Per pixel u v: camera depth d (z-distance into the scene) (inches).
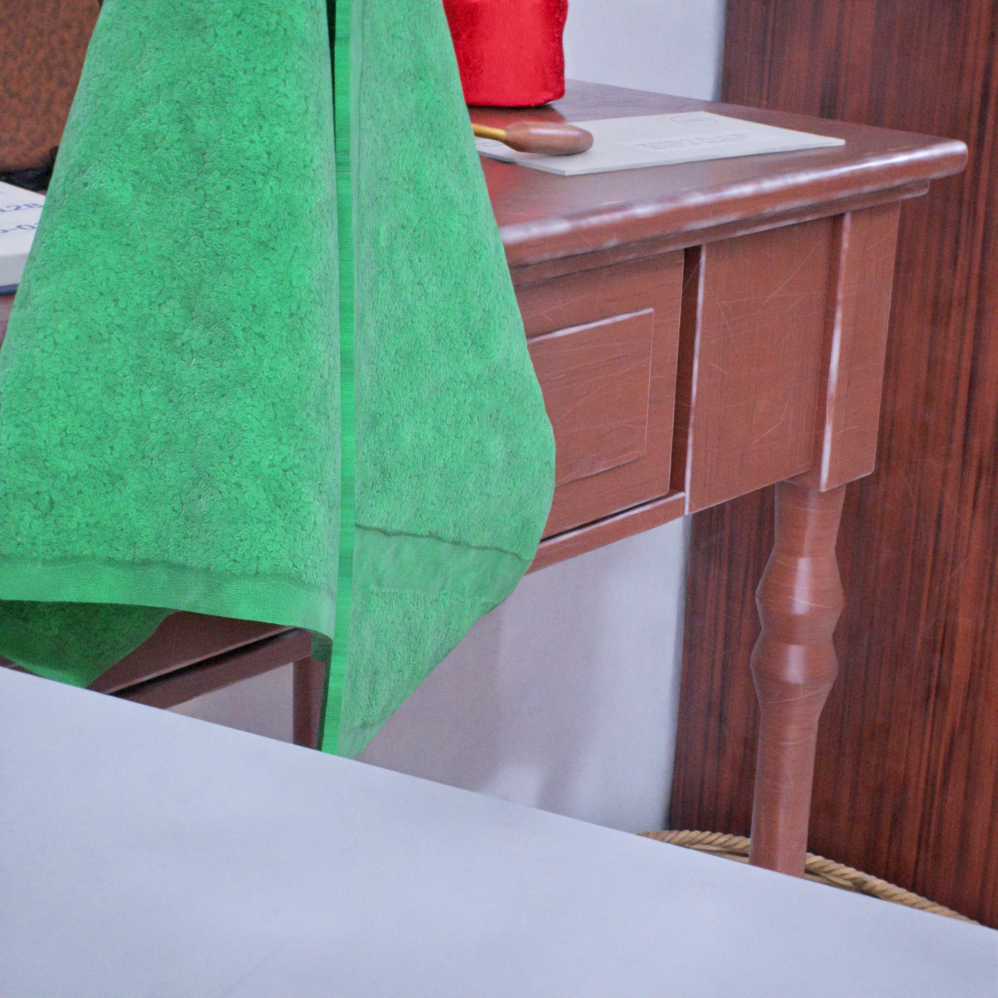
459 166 24.14
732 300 34.21
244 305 20.67
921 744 57.98
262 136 20.69
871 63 54.19
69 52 26.58
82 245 21.22
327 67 21.33
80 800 9.60
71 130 21.56
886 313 37.47
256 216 20.67
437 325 24.40
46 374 21.23
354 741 25.14
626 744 63.75
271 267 20.66
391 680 25.71
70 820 9.42
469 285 24.60
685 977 8.35
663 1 56.09
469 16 37.30
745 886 9.06
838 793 60.39
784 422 36.33
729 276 33.97
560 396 31.12
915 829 58.78
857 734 59.43
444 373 24.70
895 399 56.01
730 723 62.62
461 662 56.69
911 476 56.22
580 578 59.82
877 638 58.20
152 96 21.06
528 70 37.51
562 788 61.78
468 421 25.25
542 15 37.27
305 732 49.84
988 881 57.47
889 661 58.09
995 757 56.40
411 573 25.61
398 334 23.91
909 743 58.25
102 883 8.89
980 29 51.85
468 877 9.05
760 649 39.49
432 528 25.43
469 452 25.43
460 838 9.38
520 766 59.92
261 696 51.13
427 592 26.05
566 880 9.06
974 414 54.45
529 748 60.03
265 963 8.34
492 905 8.83
